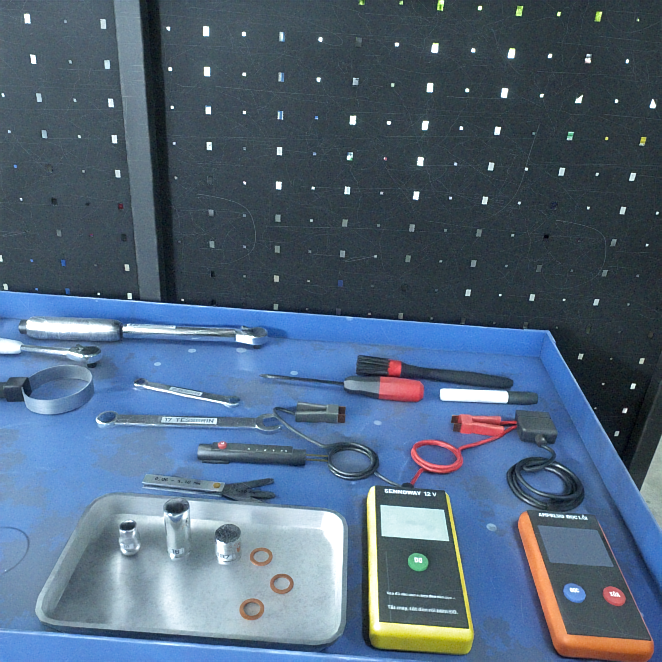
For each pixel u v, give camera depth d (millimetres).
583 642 499
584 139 881
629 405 1084
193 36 839
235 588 542
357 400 823
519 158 896
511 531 632
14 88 879
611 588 538
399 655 504
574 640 499
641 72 838
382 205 937
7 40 851
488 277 984
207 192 938
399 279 991
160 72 862
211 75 861
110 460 689
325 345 948
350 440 747
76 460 685
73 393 796
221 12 824
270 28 831
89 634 490
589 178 906
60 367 808
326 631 511
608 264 966
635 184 907
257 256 983
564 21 813
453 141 889
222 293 1015
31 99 885
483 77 848
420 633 493
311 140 896
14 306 952
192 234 970
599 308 1001
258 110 880
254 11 822
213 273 2602
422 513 601
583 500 679
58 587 518
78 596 525
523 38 824
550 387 882
